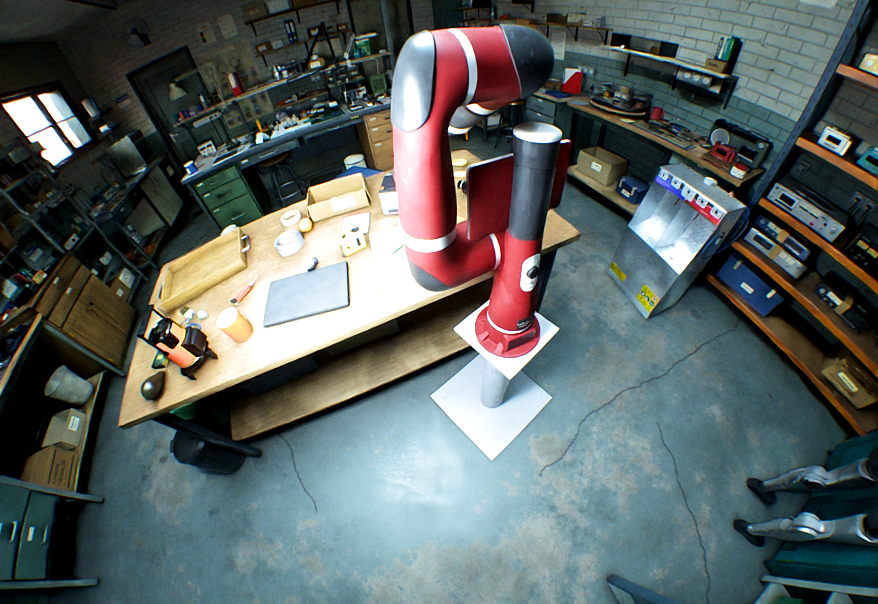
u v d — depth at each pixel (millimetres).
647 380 1329
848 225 834
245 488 1168
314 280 916
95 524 937
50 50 1430
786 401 1040
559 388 1389
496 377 1048
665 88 1615
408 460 1246
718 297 1586
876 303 756
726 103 1257
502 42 275
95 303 1580
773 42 822
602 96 1939
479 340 852
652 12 1356
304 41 2941
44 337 1157
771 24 777
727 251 1644
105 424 1387
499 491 1111
